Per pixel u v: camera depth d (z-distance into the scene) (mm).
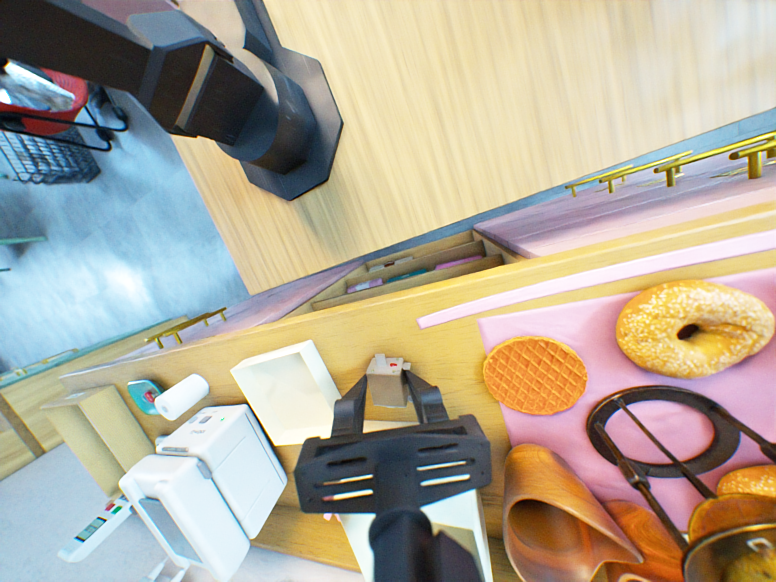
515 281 216
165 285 1790
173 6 749
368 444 155
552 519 235
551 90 249
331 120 315
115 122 1457
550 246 313
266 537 418
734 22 202
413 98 288
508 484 225
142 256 1768
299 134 302
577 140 255
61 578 491
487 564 227
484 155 284
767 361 180
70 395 568
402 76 284
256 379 369
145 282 1852
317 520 416
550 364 222
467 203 305
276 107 259
